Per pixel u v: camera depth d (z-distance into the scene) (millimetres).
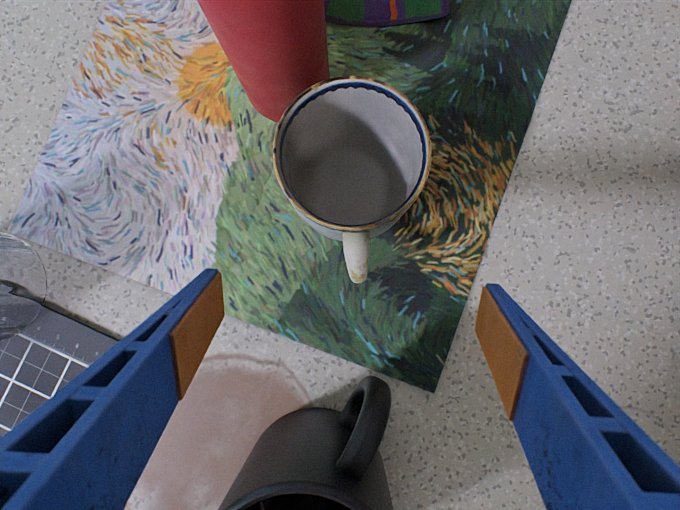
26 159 274
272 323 263
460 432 259
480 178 271
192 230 268
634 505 60
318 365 263
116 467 77
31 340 260
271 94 230
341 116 231
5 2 283
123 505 81
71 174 272
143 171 271
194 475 257
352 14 276
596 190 271
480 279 267
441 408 260
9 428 256
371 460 175
